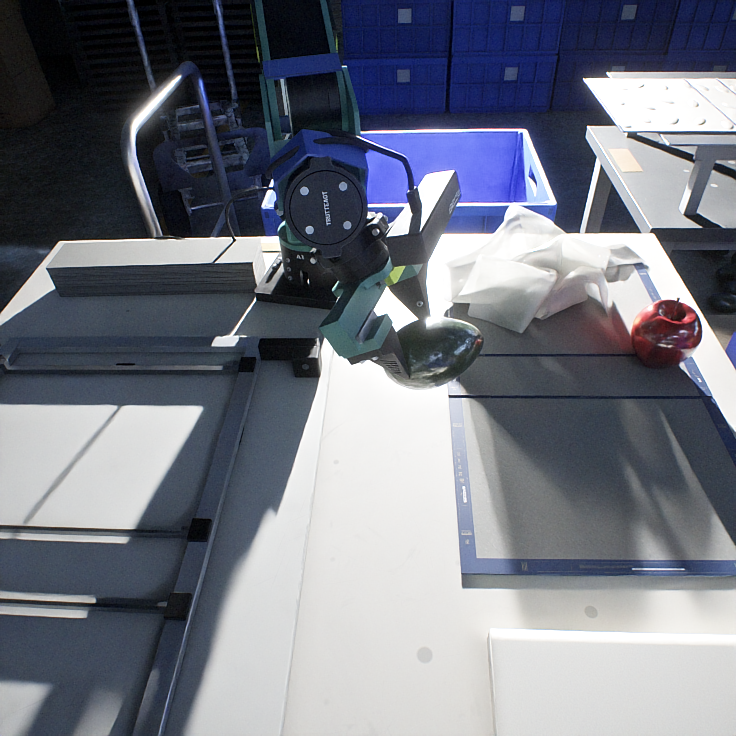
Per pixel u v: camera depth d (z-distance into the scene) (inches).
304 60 17.59
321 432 24.64
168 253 32.45
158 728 16.04
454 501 22.29
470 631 18.64
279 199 17.33
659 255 34.13
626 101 44.29
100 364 28.21
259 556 20.39
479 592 19.59
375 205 45.32
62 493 22.66
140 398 26.38
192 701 16.96
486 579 19.92
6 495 22.67
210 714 16.68
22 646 18.28
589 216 58.82
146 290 32.92
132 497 22.41
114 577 19.97
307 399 25.93
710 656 16.81
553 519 21.42
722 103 43.48
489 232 46.54
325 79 17.33
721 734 15.30
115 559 20.48
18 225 104.21
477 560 20.35
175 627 18.17
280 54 18.03
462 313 30.61
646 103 43.87
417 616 19.08
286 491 22.37
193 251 32.48
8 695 17.18
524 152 54.47
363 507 22.26
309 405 25.66
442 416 25.50
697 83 47.05
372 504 22.34
